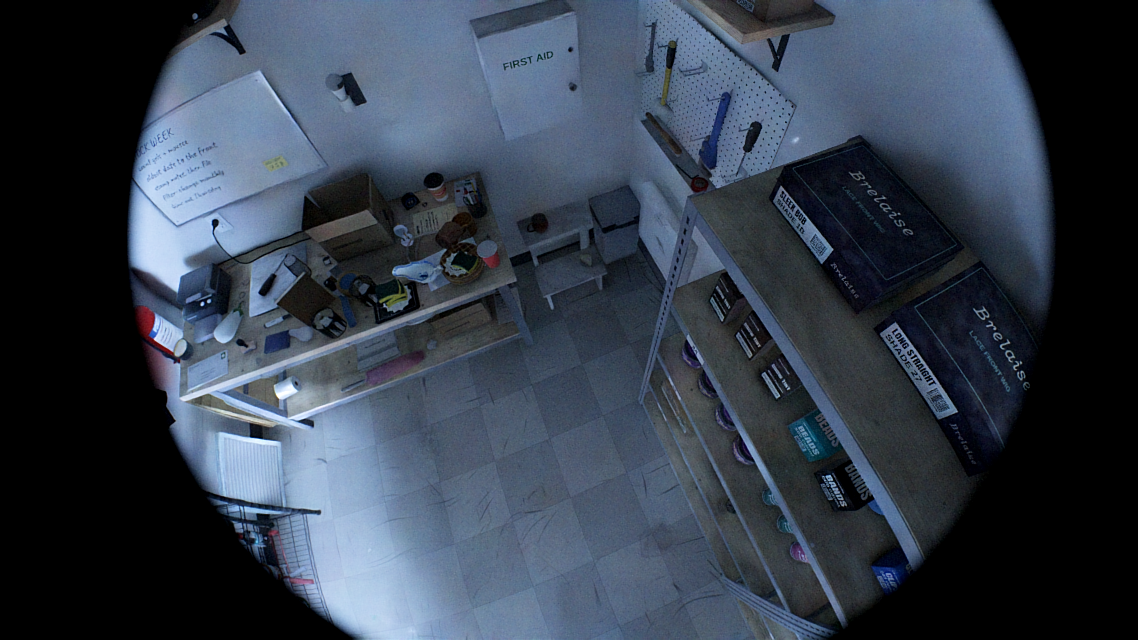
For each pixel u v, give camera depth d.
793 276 0.663
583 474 1.968
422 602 1.642
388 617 1.590
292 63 1.242
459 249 1.640
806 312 0.626
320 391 1.997
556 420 2.123
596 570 1.722
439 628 1.576
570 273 2.344
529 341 2.291
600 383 2.225
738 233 0.717
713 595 1.634
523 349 2.354
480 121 1.737
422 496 1.921
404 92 1.499
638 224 2.401
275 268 1.632
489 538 1.811
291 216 1.700
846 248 0.600
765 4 0.743
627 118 2.060
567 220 2.253
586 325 2.422
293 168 1.523
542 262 2.688
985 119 0.580
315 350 1.456
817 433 0.786
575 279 2.320
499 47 1.361
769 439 0.875
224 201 1.485
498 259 1.608
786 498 0.803
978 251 0.666
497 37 1.330
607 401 2.169
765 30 0.754
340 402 2.011
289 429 2.106
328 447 2.056
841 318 0.617
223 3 0.918
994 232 0.625
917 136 0.720
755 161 1.212
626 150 2.244
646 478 1.945
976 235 0.662
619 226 2.323
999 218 0.608
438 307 1.559
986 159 0.601
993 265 0.642
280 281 1.594
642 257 2.679
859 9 0.735
